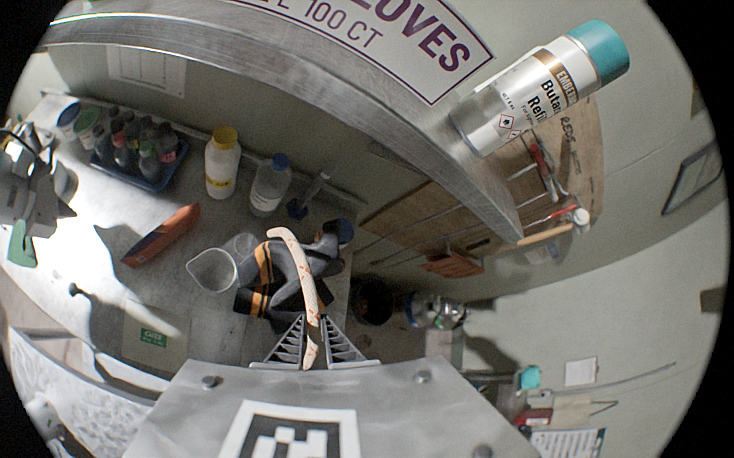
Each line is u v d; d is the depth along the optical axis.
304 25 0.084
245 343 0.344
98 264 0.205
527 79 0.099
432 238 0.718
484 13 0.150
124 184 0.275
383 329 1.625
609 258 0.781
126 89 0.220
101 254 0.214
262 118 0.385
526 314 1.473
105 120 0.233
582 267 0.964
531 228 0.619
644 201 0.289
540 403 0.965
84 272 0.175
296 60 0.073
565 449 0.486
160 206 0.328
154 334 0.245
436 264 0.812
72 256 0.156
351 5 0.072
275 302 0.358
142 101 0.272
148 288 0.273
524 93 0.106
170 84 0.260
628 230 0.473
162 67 0.215
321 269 0.320
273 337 0.381
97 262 0.204
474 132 0.153
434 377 0.067
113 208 0.250
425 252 0.903
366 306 1.438
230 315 0.361
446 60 0.099
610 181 0.322
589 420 0.473
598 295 0.910
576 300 1.087
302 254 0.168
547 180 0.357
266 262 0.353
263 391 0.055
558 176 0.378
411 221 0.685
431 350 1.852
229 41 0.059
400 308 1.300
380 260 0.940
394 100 0.103
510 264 0.998
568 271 1.050
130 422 0.173
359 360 0.098
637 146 0.174
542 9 0.096
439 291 1.651
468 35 0.078
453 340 2.054
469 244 0.791
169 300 0.295
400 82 0.121
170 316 0.278
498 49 0.197
